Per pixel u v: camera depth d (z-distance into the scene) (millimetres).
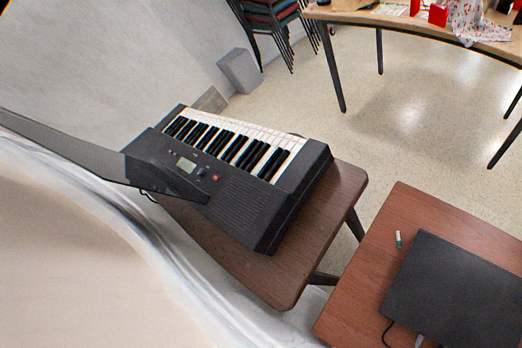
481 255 444
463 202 1150
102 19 841
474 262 391
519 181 1182
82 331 139
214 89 1320
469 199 1155
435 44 1689
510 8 584
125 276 211
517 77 1521
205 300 284
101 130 922
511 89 1456
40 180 329
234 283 470
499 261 439
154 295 217
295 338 398
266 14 1140
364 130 1325
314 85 1514
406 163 1235
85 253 212
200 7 1110
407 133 1305
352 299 429
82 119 876
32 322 134
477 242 453
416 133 1303
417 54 1618
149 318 180
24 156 359
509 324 355
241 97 1562
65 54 808
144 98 993
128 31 891
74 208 293
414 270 392
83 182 376
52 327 135
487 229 461
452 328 359
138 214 383
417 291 381
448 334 357
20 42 751
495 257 442
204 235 420
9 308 138
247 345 242
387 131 1315
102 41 853
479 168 1213
